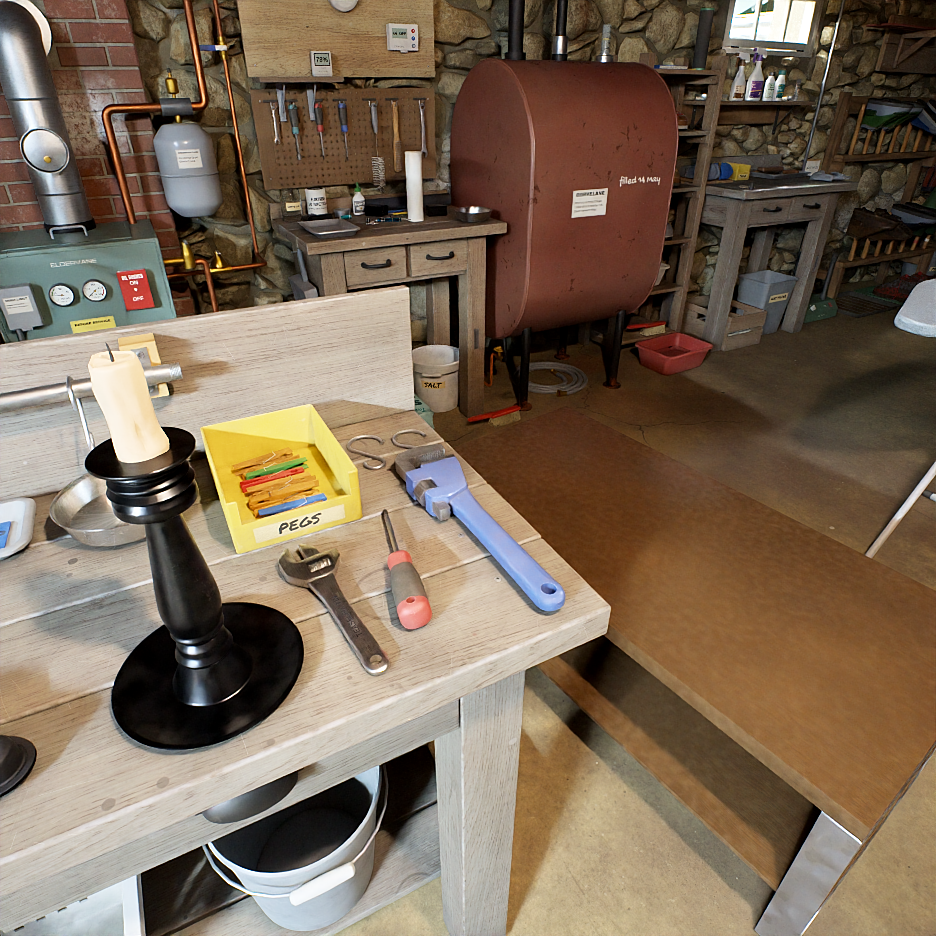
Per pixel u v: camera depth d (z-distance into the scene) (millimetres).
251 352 834
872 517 2182
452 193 2844
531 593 613
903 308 1414
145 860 564
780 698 1015
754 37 3418
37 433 754
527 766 1383
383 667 549
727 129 3513
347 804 1101
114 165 2114
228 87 2231
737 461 2514
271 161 2474
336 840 1069
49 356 722
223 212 2516
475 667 561
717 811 1132
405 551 661
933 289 1548
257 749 487
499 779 801
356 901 981
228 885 1010
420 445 905
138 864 562
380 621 606
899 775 896
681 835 1250
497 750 764
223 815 553
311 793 632
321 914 923
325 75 2341
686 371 3313
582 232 2496
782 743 944
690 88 3318
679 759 1222
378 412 972
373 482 819
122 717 500
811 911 966
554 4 2775
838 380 3213
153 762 477
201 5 2215
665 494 1530
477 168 2596
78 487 749
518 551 660
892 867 1190
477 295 2562
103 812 443
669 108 2475
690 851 1223
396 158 2664
